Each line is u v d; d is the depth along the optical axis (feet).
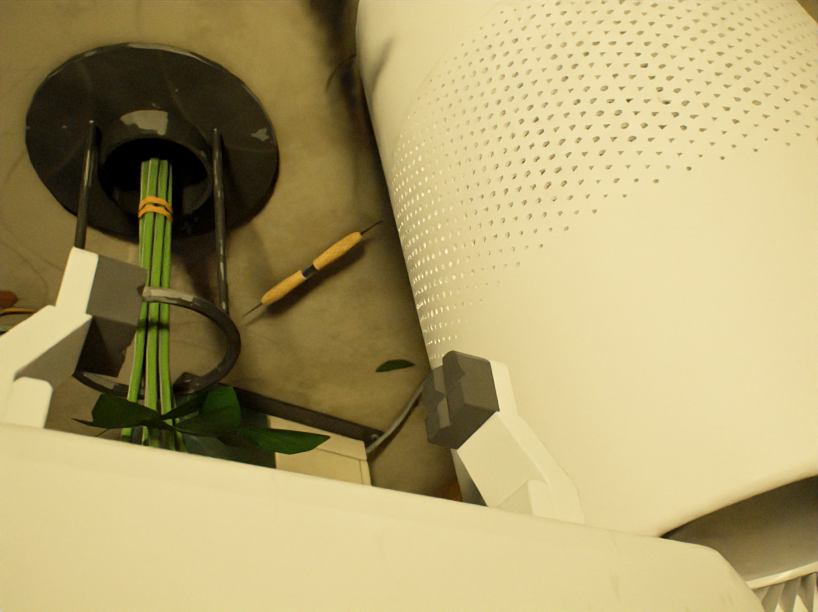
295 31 1.581
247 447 1.314
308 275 2.092
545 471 0.563
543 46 1.003
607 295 0.784
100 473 0.377
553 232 0.861
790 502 0.867
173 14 1.510
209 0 1.501
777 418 0.646
